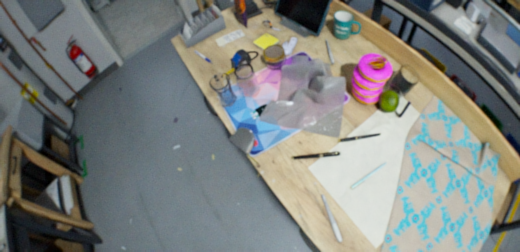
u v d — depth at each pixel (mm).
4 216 456
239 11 891
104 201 1403
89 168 1567
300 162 628
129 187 1456
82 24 1577
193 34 949
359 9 2252
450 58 1787
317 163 620
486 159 529
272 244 1201
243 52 788
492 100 1484
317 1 791
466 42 634
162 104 1825
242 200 1359
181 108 1778
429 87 697
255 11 994
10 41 1015
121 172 1526
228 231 1263
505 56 574
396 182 560
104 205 1385
